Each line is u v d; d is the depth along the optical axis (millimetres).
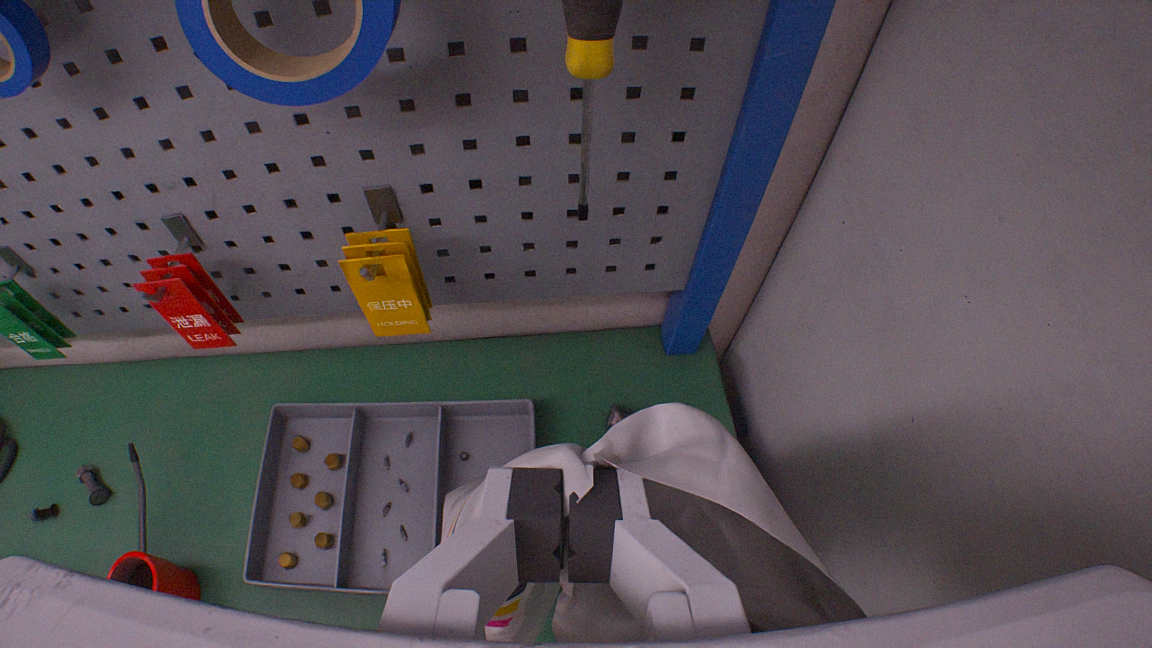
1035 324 219
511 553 88
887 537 354
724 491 87
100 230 359
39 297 417
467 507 146
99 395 568
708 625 64
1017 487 230
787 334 529
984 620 51
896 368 348
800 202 478
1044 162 202
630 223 435
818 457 470
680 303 540
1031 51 195
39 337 378
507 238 438
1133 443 161
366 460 537
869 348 382
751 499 89
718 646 54
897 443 347
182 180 335
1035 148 206
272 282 451
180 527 484
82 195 325
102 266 396
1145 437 155
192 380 587
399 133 335
